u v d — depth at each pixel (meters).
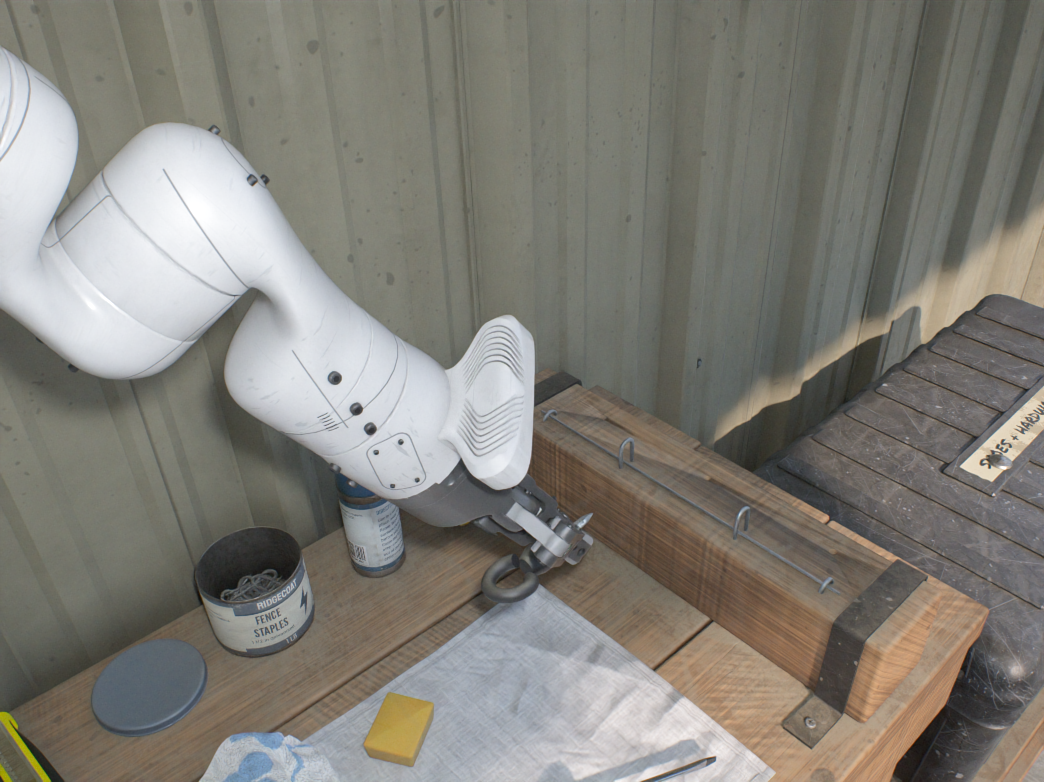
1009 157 1.831
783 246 1.340
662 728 0.685
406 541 0.870
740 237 1.248
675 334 1.204
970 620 0.762
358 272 0.823
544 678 0.728
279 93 0.699
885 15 1.269
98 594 0.771
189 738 0.691
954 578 1.022
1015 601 0.989
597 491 0.825
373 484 0.435
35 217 0.267
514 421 0.412
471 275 0.921
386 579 0.828
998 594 0.999
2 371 0.638
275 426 0.396
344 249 0.798
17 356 0.644
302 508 0.856
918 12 1.330
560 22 0.861
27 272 0.282
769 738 0.675
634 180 1.032
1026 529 1.076
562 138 0.928
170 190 0.308
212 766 0.653
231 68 0.665
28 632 0.744
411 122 0.790
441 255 0.879
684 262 1.141
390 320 0.876
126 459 0.741
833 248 1.444
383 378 0.400
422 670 0.738
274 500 0.836
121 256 0.311
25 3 0.551
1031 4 1.521
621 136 0.993
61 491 0.711
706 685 0.718
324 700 0.718
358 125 0.760
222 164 0.320
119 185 0.311
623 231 1.061
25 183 0.258
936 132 1.533
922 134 1.449
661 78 0.997
